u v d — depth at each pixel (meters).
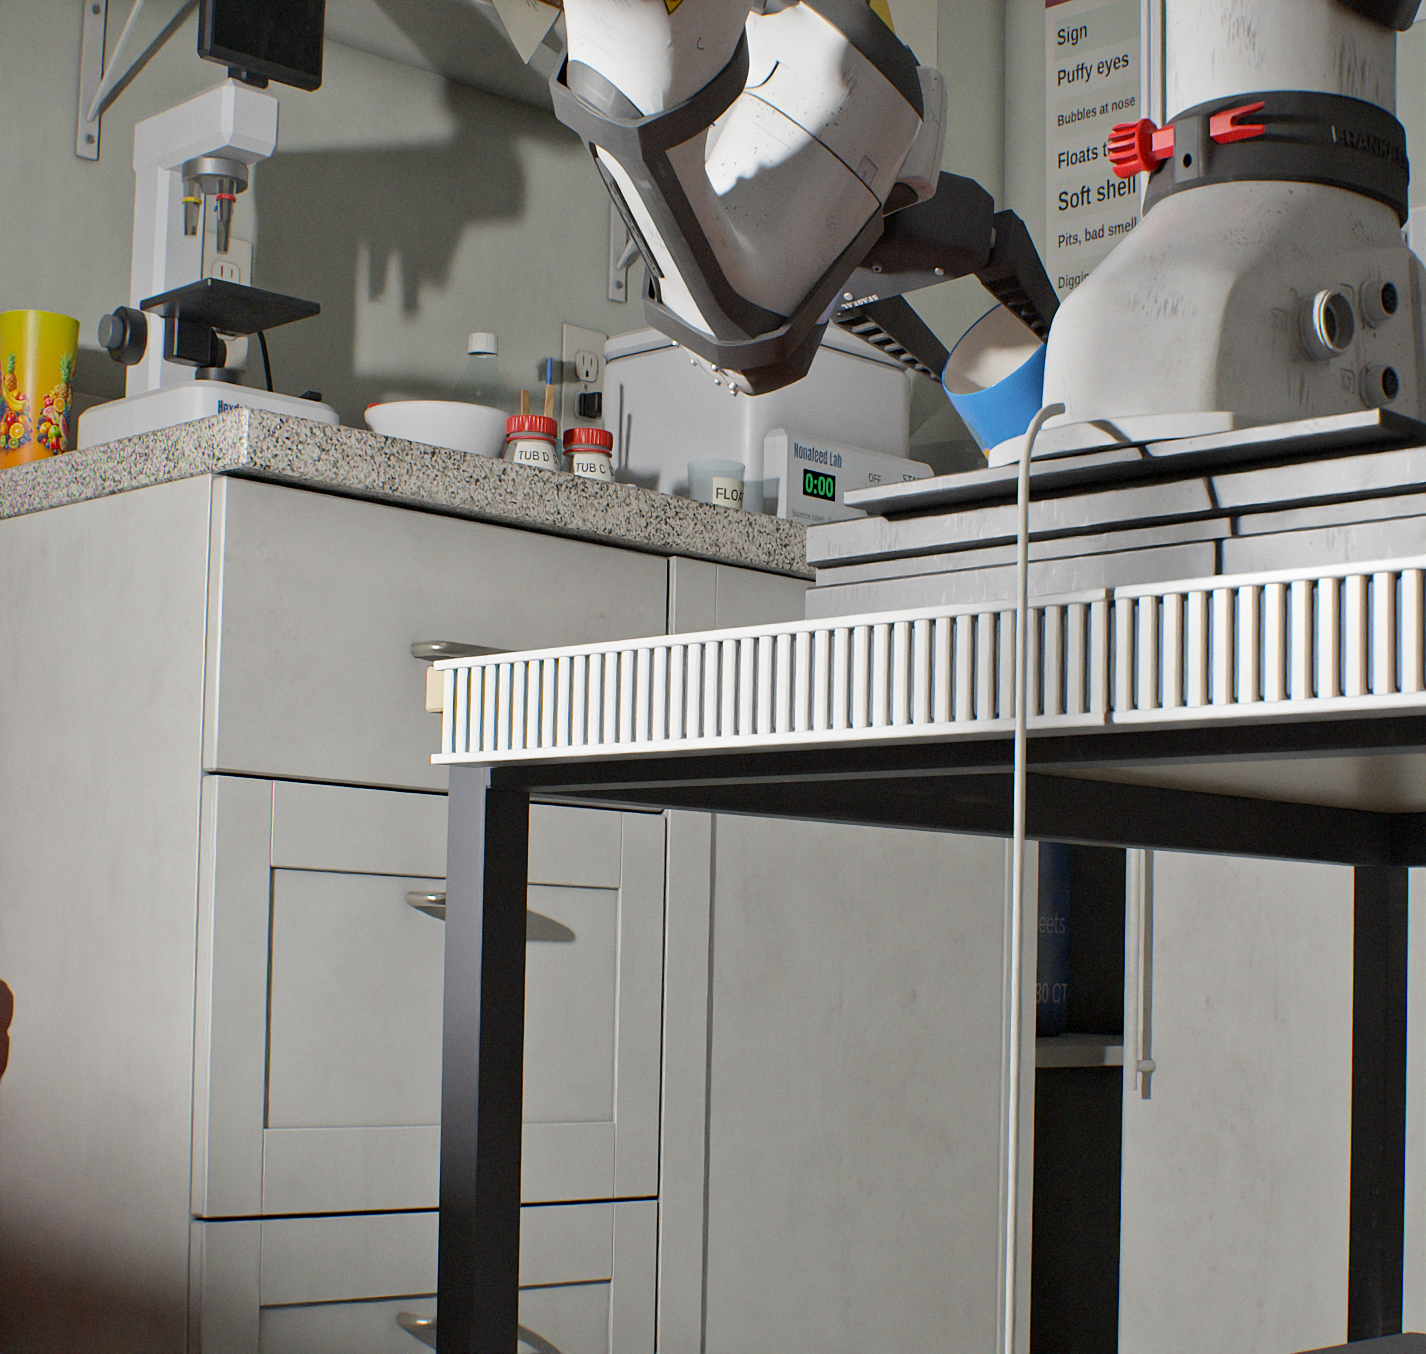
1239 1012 2.575
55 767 2.161
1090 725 1.019
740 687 1.181
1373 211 1.114
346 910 2.066
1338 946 2.494
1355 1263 2.013
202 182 2.301
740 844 2.395
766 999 2.413
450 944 1.399
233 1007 1.978
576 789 1.367
